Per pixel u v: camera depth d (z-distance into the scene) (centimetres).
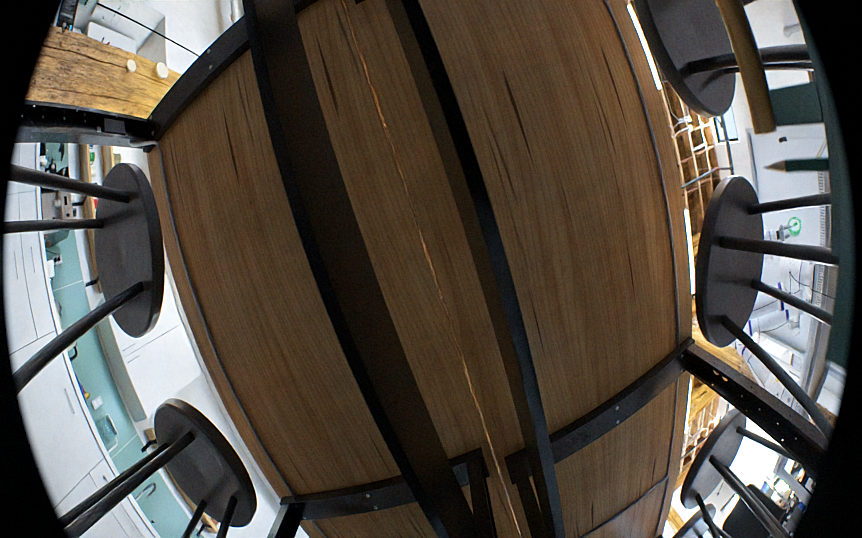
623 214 59.3
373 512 72.7
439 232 60.0
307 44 53.3
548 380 65.6
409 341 63.7
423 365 64.6
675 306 63.2
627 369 65.7
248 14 21.7
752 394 33.9
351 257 34.5
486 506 51.3
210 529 152.6
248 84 54.2
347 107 55.9
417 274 61.4
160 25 172.8
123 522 59.7
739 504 79.0
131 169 35.2
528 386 27.9
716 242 37.7
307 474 70.6
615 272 61.5
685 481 51.3
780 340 123.1
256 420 67.8
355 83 55.1
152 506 111.1
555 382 65.7
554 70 54.5
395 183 58.5
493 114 56.3
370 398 28.0
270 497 254.2
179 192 57.8
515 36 53.4
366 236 60.1
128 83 90.5
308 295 62.0
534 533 45.5
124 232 37.6
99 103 77.1
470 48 54.0
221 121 55.4
